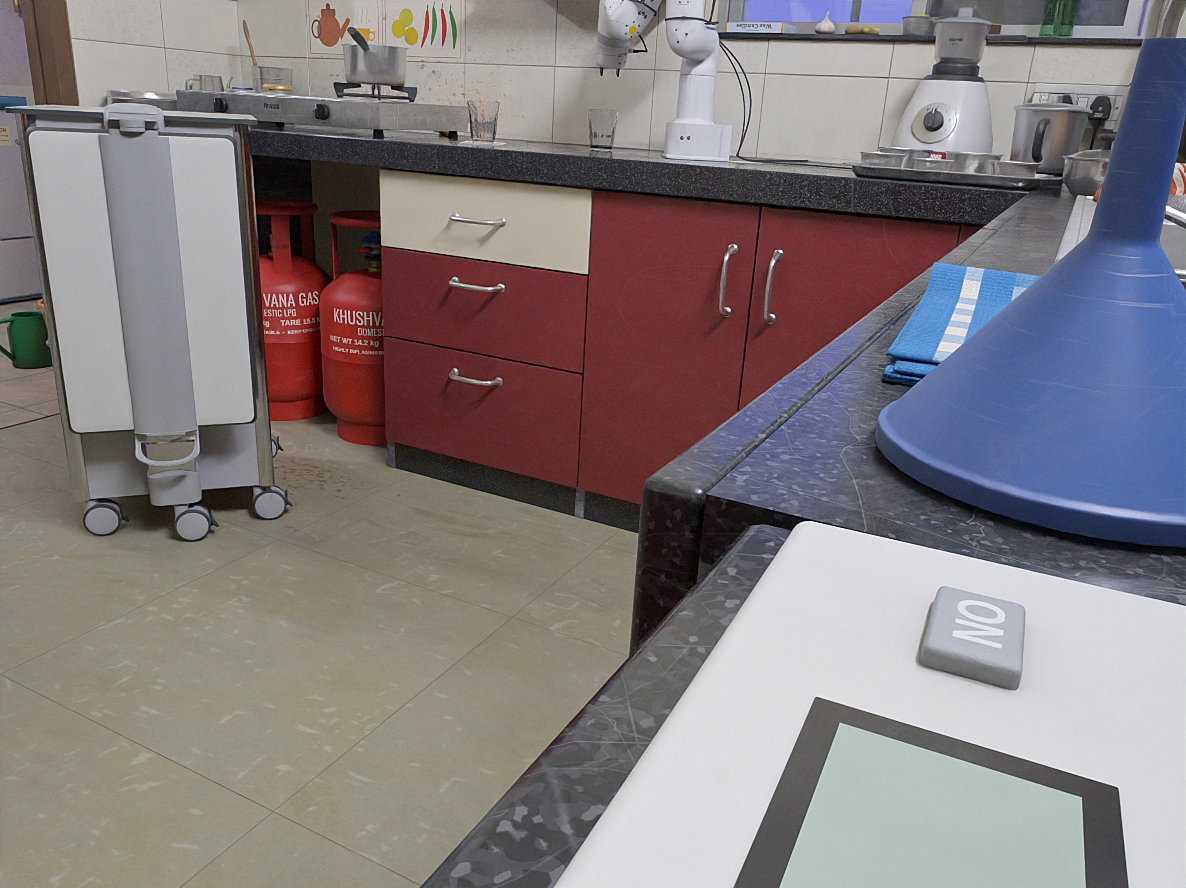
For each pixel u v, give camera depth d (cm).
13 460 236.3
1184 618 12.3
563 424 214.0
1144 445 20.3
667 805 8.4
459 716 147.2
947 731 9.7
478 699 151.7
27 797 125.4
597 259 198.0
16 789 126.7
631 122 245.6
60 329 173.7
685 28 186.3
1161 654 11.4
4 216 388.7
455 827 124.5
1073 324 21.7
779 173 173.2
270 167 286.5
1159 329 21.1
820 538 14.1
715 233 184.2
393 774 133.7
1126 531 19.9
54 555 190.0
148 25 270.5
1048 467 20.7
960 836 8.2
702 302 189.6
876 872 7.7
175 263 176.0
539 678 158.3
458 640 168.2
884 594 12.5
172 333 179.5
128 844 118.6
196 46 286.0
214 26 290.2
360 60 231.9
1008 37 185.2
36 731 138.3
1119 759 9.4
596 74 246.4
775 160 215.7
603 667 162.5
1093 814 8.6
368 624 171.6
